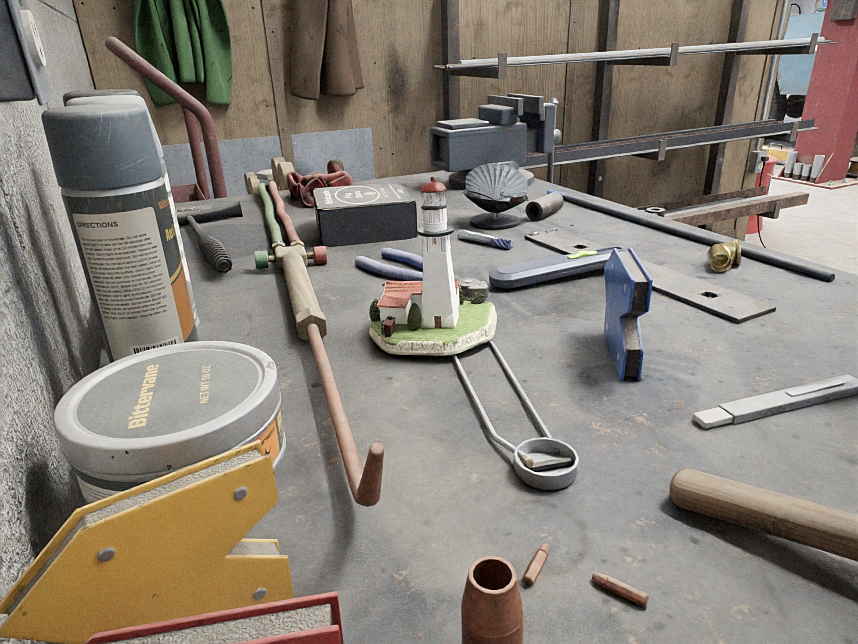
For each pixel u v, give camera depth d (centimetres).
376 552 31.1
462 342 49.0
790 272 64.3
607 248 66.5
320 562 30.7
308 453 38.8
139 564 23.8
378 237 78.8
